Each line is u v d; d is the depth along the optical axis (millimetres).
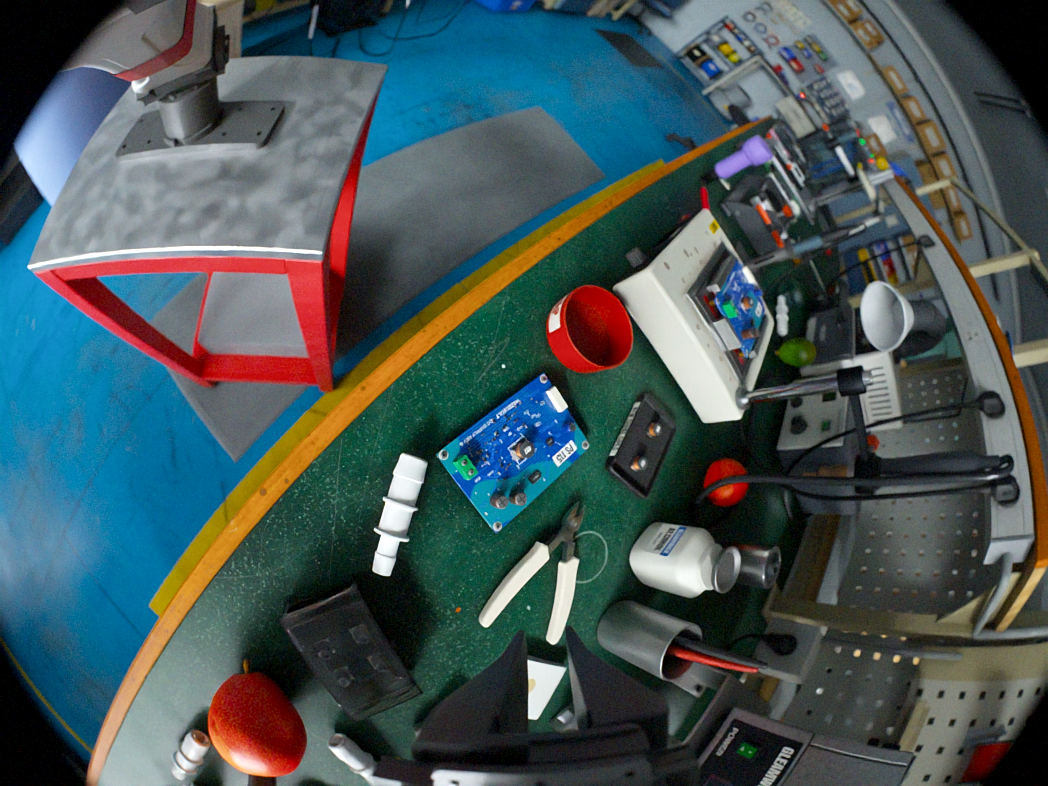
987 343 226
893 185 682
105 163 114
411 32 1099
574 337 328
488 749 64
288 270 267
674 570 284
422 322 1052
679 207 461
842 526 542
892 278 2633
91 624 354
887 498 271
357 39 959
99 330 513
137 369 600
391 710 210
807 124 2166
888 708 209
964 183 1311
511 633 270
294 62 225
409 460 230
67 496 403
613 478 337
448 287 1103
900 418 316
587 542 315
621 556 333
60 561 331
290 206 236
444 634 243
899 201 606
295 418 848
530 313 313
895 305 325
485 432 271
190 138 164
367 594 222
